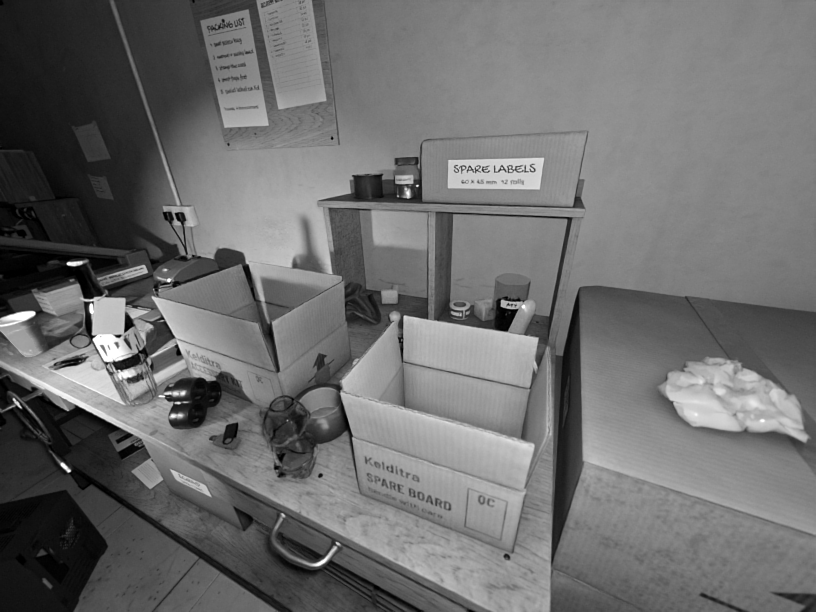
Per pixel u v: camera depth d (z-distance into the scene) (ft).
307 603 2.895
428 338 1.806
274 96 3.464
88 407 2.277
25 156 5.398
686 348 1.963
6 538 3.096
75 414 5.026
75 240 5.988
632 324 2.239
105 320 2.225
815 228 2.231
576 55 2.366
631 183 2.545
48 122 5.410
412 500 1.456
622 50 2.257
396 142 3.168
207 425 2.060
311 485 1.662
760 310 2.355
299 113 3.427
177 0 3.502
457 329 1.717
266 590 2.992
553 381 2.333
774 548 1.084
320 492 1.626
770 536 1.074
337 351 2.468
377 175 2.961
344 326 2.497
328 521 1.496
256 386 2.100
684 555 1.249
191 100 3.987
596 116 2.463
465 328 1.696
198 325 2.066
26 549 3.039
